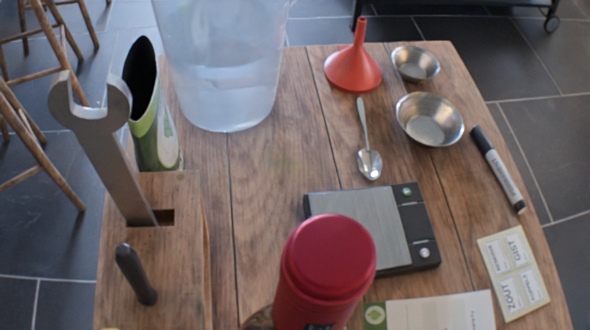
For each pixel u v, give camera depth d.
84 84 1.837
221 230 0.478
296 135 0.566
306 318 0.145
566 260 1.140
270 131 0.572
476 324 0.372
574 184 1.347
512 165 0.509
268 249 0.459
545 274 0.395
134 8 2.207
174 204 0.366
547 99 1.668
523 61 1.848
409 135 0.520
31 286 1.218
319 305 0.132
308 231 0.142
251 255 0.455
